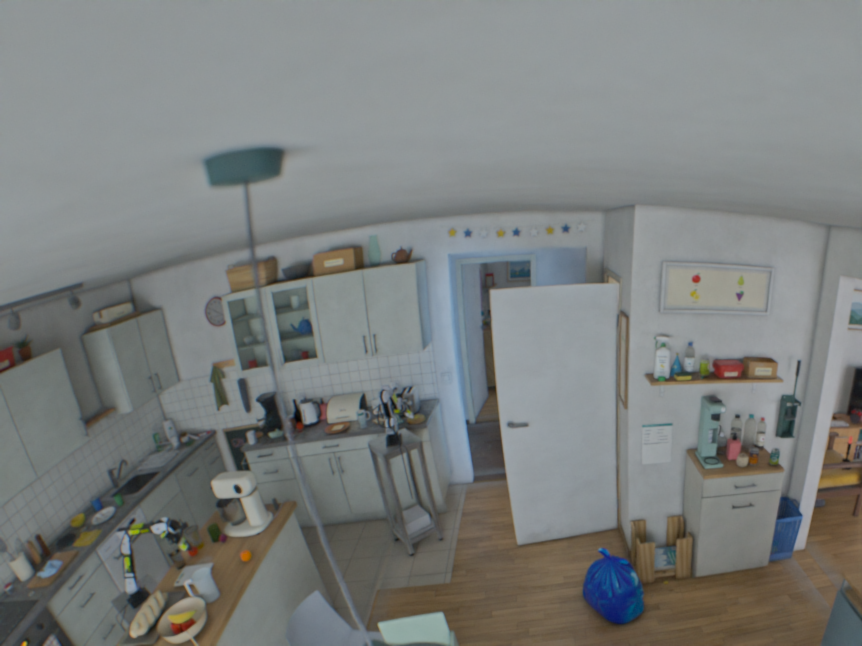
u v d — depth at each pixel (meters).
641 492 3.535
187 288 2.532
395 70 0.221
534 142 0.565
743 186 1.145
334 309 2.991
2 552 1.087
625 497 3.668
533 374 3.152
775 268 2.992
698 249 2.777
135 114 0.129
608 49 0.239
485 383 6.393
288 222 1.298
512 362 3.046
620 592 3.061
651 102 0.376
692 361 3.063
